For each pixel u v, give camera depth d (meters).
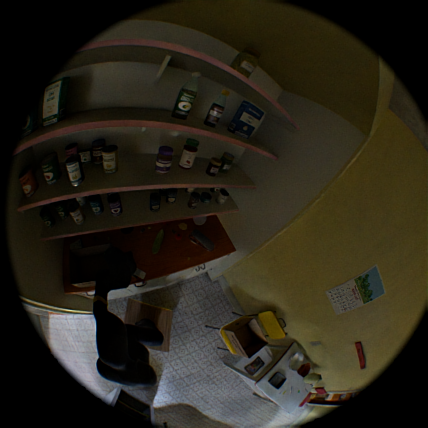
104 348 0.089
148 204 0.716
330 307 0.585
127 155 0.518
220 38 0.178
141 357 0.200
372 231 0.401
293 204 0.728
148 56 0.132
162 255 0.850
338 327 0.476
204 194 0.962
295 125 0.550
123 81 0.210
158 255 0.834
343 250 0.564
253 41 0.160
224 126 0.686
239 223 1.133
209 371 0.753
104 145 0.355
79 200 0.409
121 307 0.896
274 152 0.769
